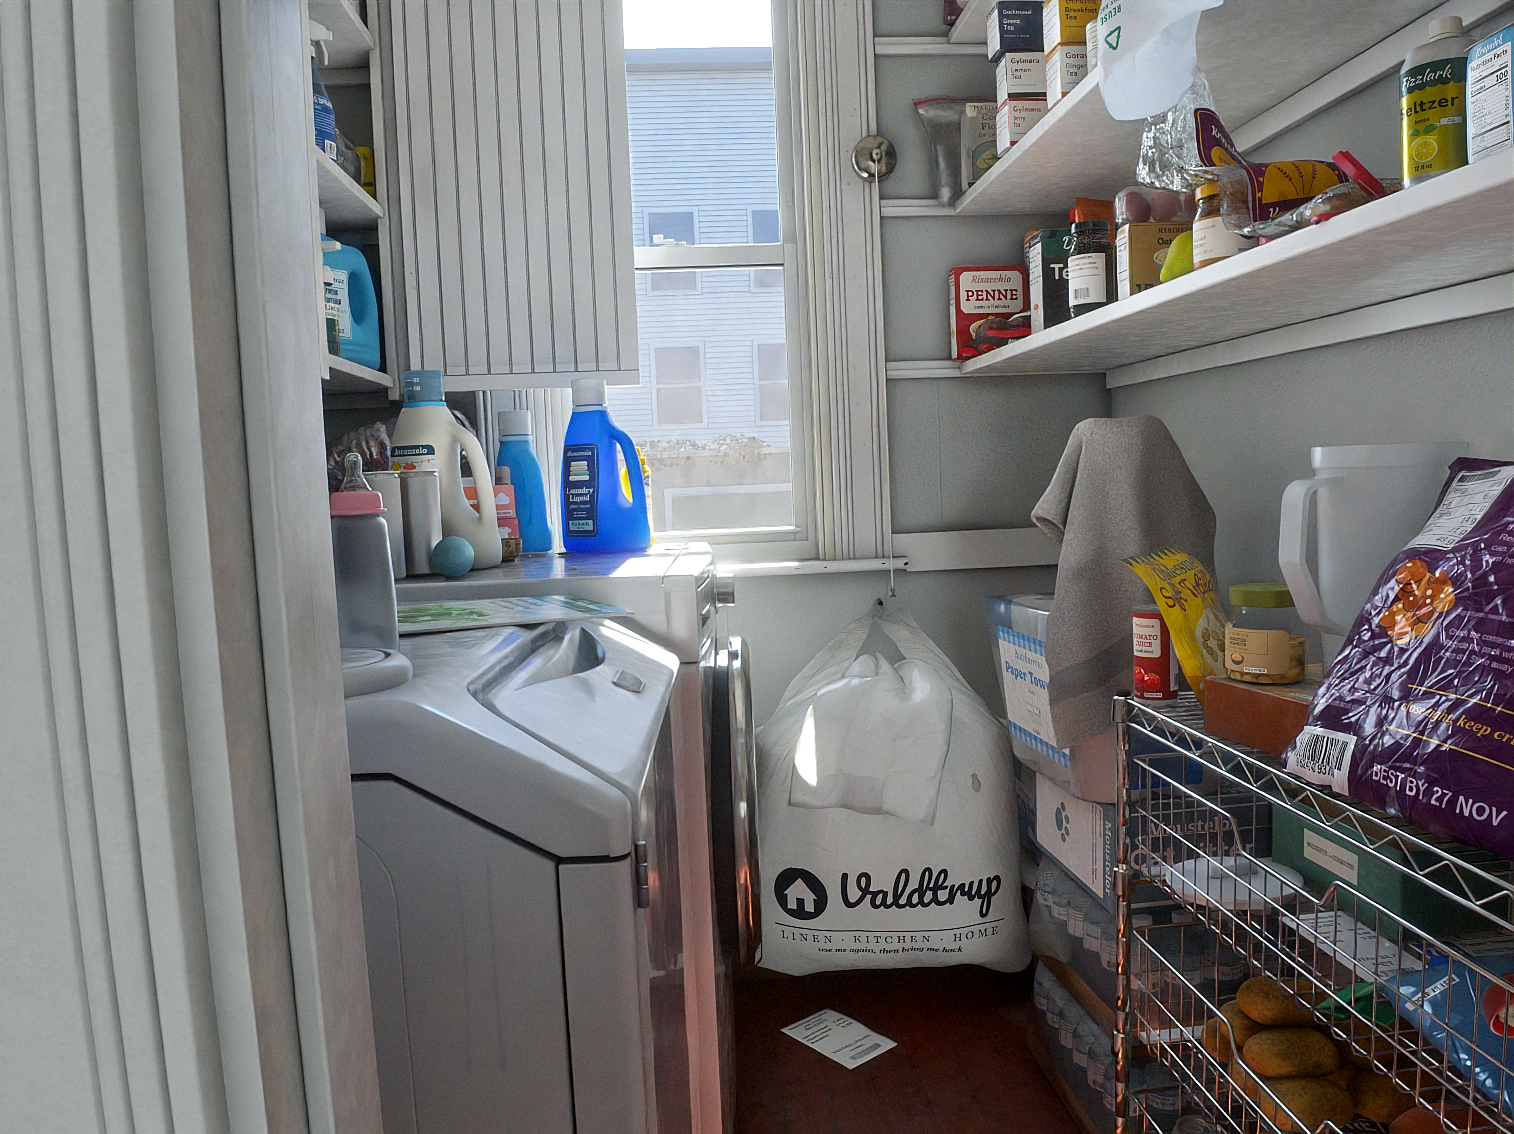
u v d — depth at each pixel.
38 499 0.354
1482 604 0.821
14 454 0.354
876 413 2.237
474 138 2.055
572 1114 0.788
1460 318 1.229
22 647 0.360
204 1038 0.380
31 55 0.344
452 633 1.097
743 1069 1.973
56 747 0.365
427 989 0.776
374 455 1.968
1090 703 1.534
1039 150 1.783
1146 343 1.773
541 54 2.062
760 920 1.625
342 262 1.915
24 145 0.344
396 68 2.021
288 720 0.423
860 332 2.224
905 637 2.199
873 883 2.005
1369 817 0.868
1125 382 2.167
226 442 0.396
